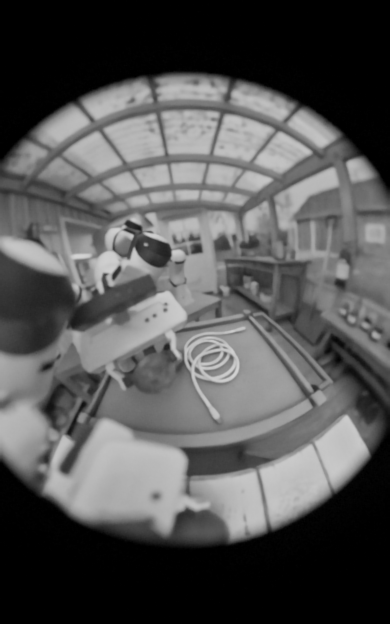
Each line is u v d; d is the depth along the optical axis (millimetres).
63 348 779
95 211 1235
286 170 413
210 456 321
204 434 116
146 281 133
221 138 305
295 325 989
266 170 517
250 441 339
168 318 183
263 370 206
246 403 156
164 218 1905
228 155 503
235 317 400
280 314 1016
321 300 680
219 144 378
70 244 1916
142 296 133
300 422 292
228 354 272
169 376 137
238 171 721
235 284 2237
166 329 174
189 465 288
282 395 140
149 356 157
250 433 98
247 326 363
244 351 274
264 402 145
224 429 125
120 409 178
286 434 280
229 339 331
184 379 241
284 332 261
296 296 1053
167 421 155
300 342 819
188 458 327
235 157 509
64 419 366
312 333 737
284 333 258
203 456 328
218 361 268
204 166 726
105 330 158
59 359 544
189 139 346
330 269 2112
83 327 104
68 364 398
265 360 227
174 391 216
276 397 142
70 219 825
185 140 361
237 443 354
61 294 53
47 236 575
